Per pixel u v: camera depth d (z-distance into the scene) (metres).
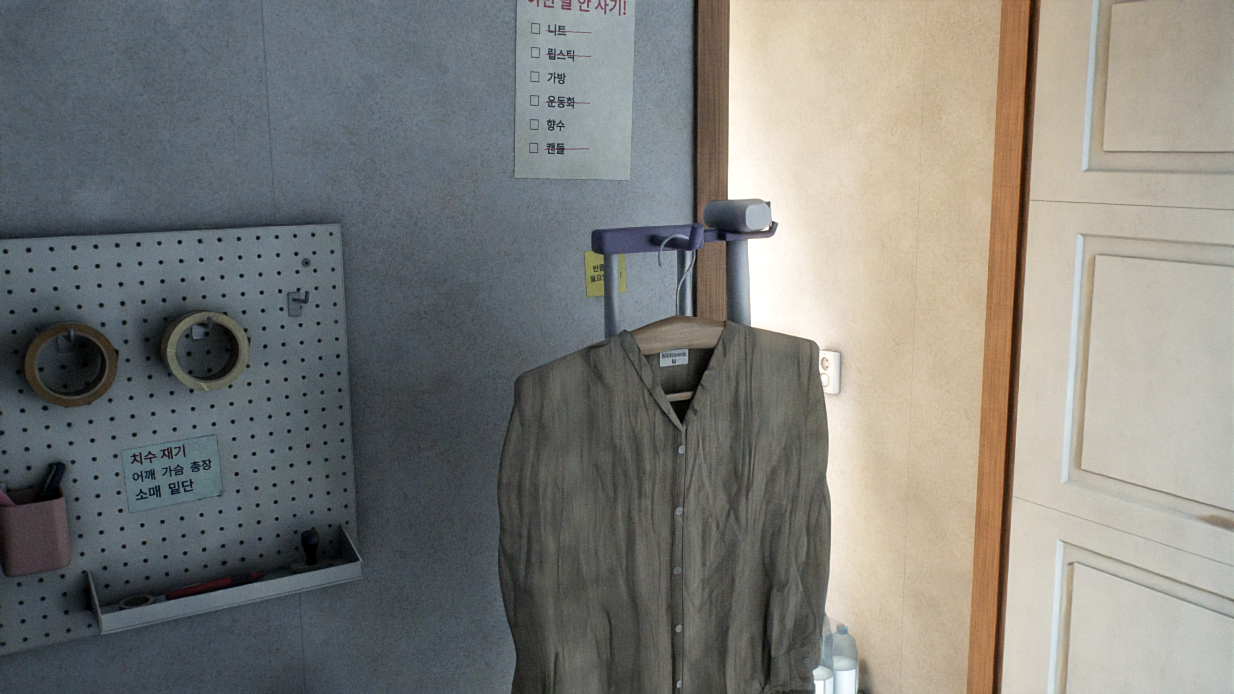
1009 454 2.507
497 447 1.780
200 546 1.539
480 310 1.729
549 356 1.805
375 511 1.688
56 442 1.425
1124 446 2.209
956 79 2.713
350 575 1.569
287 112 1.533
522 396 1.341
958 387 2.807
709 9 1.853
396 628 1.735
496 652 1.836
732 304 1.544
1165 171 2.081
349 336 1.626
